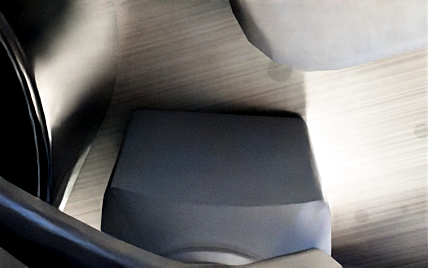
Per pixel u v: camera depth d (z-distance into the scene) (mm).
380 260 243
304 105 238
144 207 182
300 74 237
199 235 174
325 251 179
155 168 199
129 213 183
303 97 238
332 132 238
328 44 189
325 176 241
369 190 240
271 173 197
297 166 201
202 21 238
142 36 240
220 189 188
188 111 242
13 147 245
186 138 219
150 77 242
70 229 87
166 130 224
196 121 232
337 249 244
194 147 212
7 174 246
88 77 190
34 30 158
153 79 242
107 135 247
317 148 240
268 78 238
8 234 85
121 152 210
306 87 237
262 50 195
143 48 241
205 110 242
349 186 240
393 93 234
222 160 204
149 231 178
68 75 171
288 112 239
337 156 239
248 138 219
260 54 237
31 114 148
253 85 239
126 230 181
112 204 186
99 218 251
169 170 198
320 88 237
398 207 240
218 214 178
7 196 82
